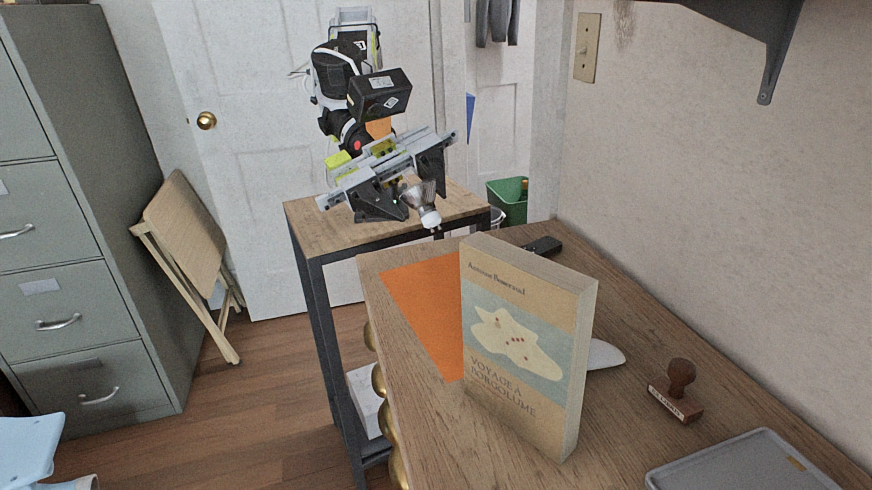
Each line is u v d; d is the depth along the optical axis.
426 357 0.630
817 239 0.490
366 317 2.107
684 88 0.627
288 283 2.066
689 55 0.609
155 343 1.539
